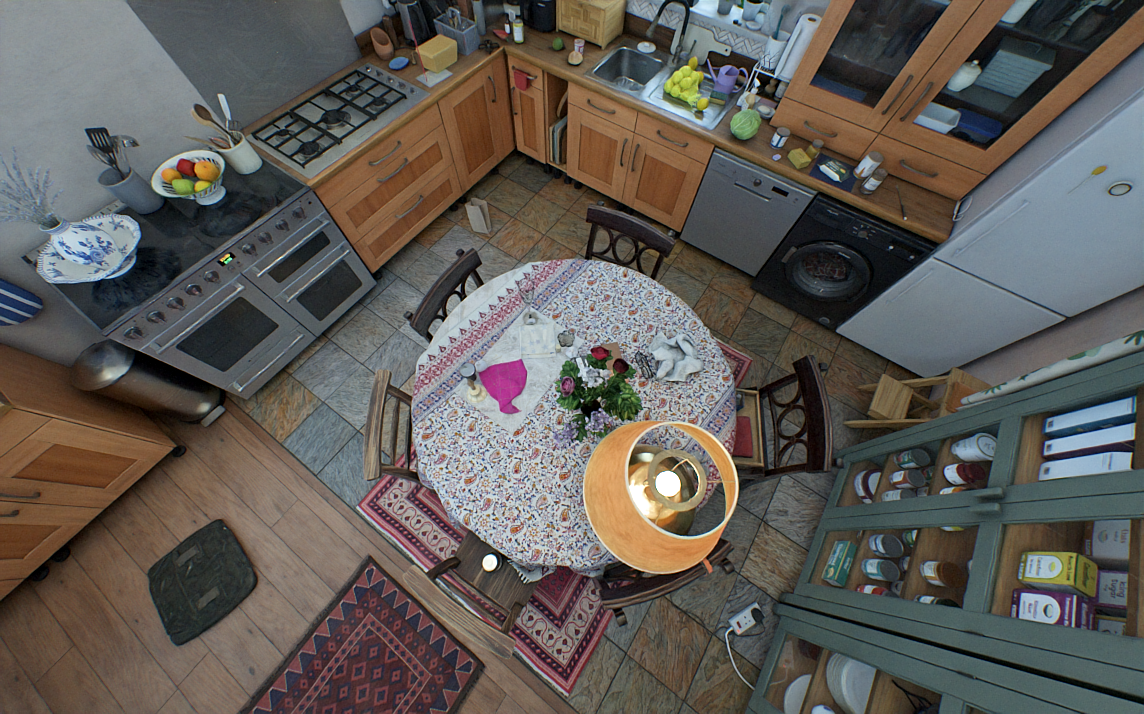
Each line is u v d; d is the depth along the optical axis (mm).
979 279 1913
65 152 1680
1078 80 1495
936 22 1594
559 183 3278
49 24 1485
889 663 1232
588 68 2452
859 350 2636
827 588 1707
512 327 1811
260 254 1921
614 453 1081
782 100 2108
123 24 1629
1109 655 817
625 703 1810
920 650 1166
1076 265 1654
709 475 1533
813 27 1937
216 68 1933
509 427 1606
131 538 2071
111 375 1833
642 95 2336
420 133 2382
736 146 2154
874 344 2537
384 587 1989
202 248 1760
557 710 1794
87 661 1844
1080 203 1510
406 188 2515
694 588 2015
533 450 1569
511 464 1543
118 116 1751
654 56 2517
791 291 2635
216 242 1776
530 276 1941
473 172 2961
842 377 2546
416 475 1715
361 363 2534
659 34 2519
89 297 1638
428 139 2455
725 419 1623
